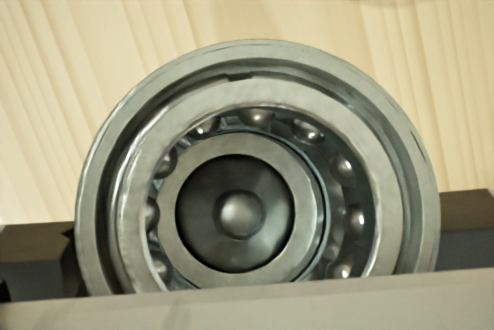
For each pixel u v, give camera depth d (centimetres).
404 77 26.5
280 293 7.5
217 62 10.2
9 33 23.5
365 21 25.4
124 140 10.5
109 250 10.3
